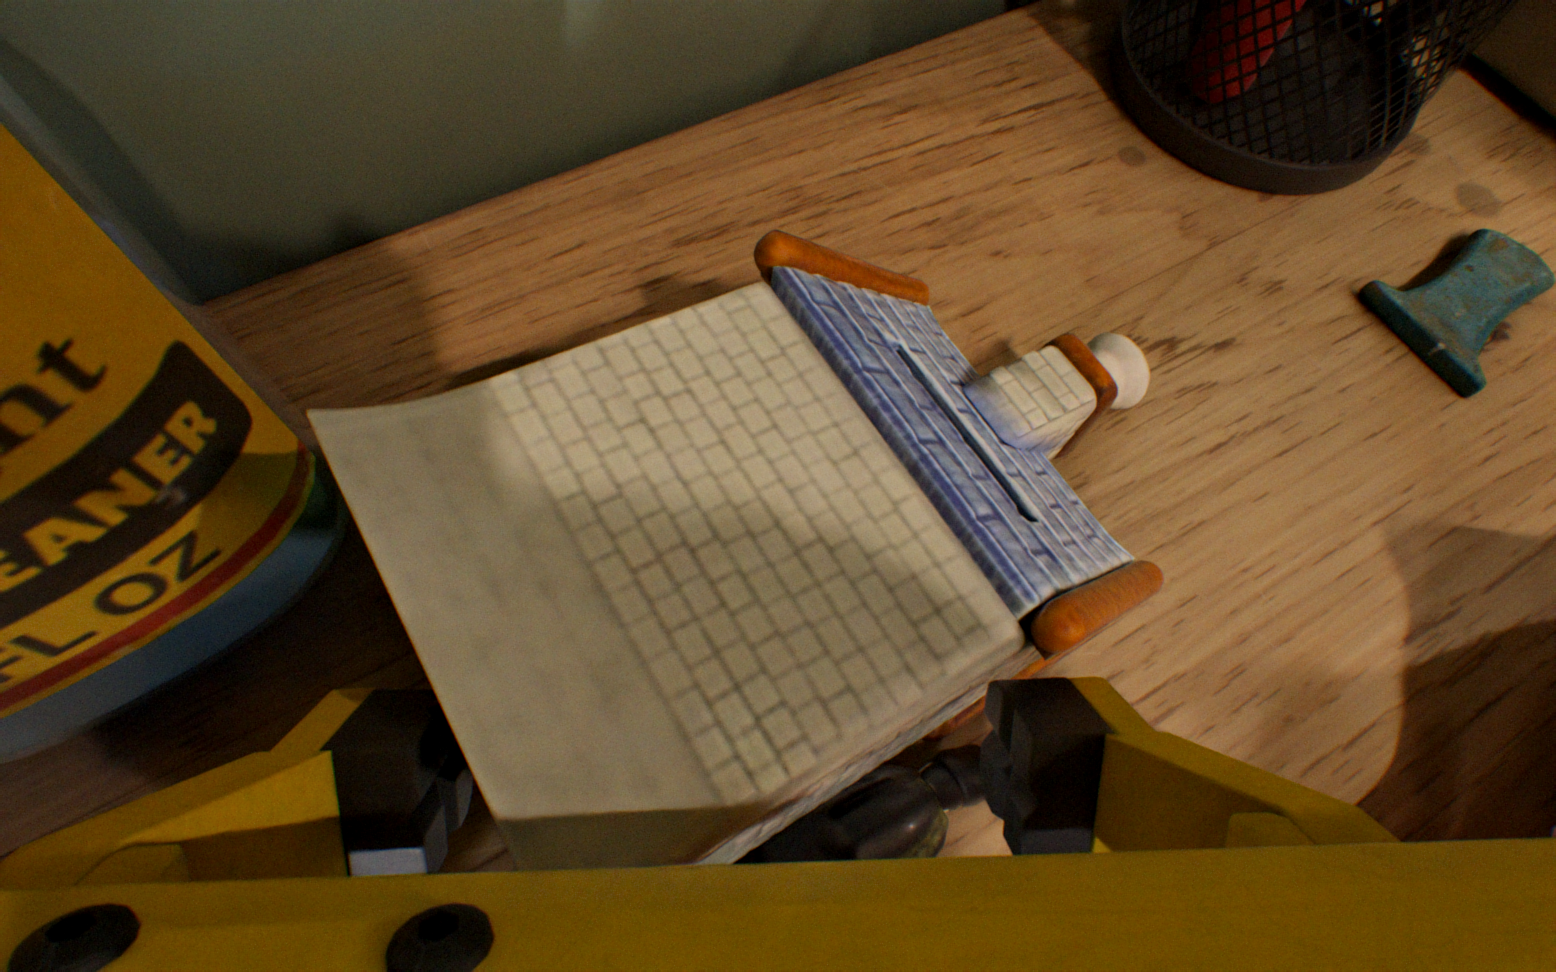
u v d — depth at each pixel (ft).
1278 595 0.566
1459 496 0.610
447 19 0.542
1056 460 0.596
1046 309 0.651
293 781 0.275
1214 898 0.181
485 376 0.587
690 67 0.675
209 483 0.392
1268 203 0.718
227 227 0.577
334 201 0.604
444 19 0.541
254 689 0.489
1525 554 0.595
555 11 0.576
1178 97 0.749
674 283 0.633
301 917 0.171
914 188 0.692
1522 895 0.184
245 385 0.407
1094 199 0.703
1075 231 0.687
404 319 0.601
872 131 0.715
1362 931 0.173
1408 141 0.764
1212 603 0.560
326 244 0.629
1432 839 0.507
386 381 0.579
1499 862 0.197
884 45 0.770
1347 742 0.528
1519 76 0.775
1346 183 0.722
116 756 0.468
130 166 0.513
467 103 0.597
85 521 0.349
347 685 0.494
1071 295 0.659
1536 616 0.575
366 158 0.590
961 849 0.484
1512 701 0.548
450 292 0.613
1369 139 0.681
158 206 0.541
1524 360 0.668
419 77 0.563
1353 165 0.699
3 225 0.271
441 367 0.587
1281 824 0.250
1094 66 0.772
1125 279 0.670
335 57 0.525
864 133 0.713
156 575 0.398
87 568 0.367
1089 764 0.313
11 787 0.458
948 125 0.725
